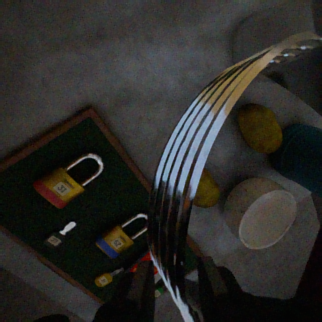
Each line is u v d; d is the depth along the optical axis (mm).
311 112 451
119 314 68
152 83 331
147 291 84
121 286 96
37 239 339
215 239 482
